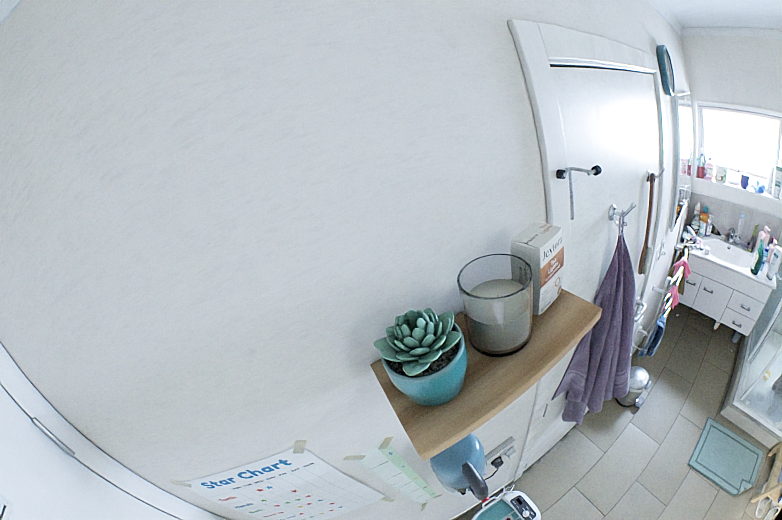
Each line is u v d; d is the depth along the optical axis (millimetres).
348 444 363
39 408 118
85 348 169
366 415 351
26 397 103
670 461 604
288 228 231
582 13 271
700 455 470
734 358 691
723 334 893
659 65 444
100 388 185
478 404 217
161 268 194
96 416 186
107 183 150
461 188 286
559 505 819
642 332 1099
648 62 394
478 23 225
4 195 81
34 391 123
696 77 672
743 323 614
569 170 326
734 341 763
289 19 167
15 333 109
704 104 750
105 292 172
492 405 210
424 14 204
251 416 279
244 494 328
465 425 202
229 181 199
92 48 96
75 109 110
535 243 251
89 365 174
